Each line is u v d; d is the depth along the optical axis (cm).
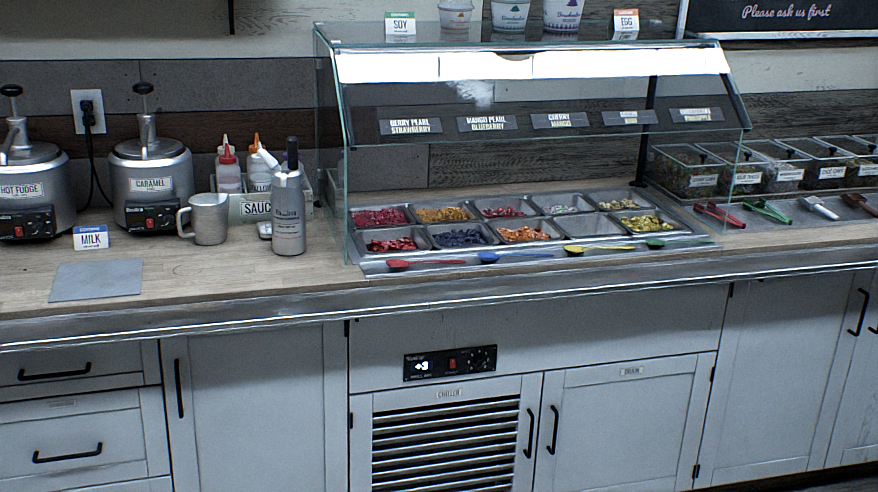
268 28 222.3
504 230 226.9
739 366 235.7
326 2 223.7
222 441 200.2
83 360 182.9
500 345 210.5
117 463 194.6
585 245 214.6
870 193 259.3
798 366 241.7
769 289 227.7
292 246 202.3
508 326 208.9
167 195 209.4
